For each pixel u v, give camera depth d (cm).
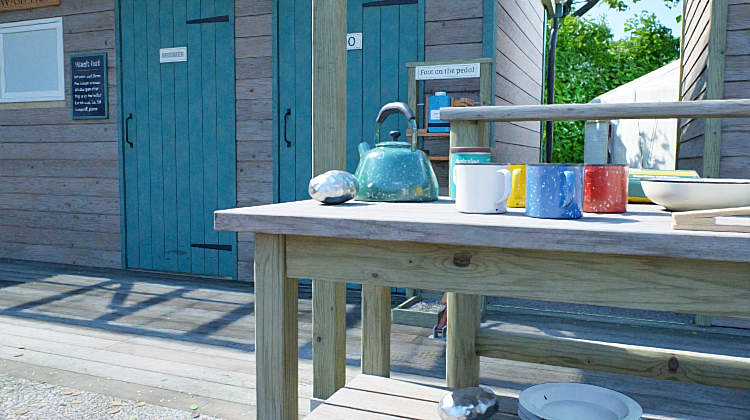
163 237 441.9
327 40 161.8
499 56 364.4
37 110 480.4
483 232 82.7
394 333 293.0
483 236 82.7
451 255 89.8
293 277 100.5
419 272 91.9
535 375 236.4
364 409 124.6
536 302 360.0
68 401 208.4
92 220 466.6
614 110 143.2
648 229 76.4
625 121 669.6
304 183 394.4
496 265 87.4
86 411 200.3
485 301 330.1
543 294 85.2
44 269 455.5
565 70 1169.6
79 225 472.2
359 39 371.5
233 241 416.9
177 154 431.7
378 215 93.4
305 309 338.9
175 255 438.9
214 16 411.4
